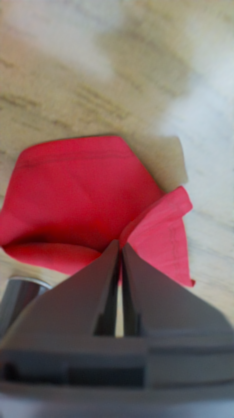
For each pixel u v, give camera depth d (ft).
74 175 0.431
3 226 0.453
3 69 0.335
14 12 0.277
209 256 0.659
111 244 0.386
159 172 0.455
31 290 0.871
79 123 0.394
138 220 0.385
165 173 0.455
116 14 0.273
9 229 0.456
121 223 0.467
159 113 0.367
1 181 0.517
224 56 0.295
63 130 0.407
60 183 0.436
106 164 0.416
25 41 0.304
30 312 0.192
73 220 0.479
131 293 0.235
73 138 0.417
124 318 0.324
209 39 0.282
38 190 0.436
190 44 0.290
